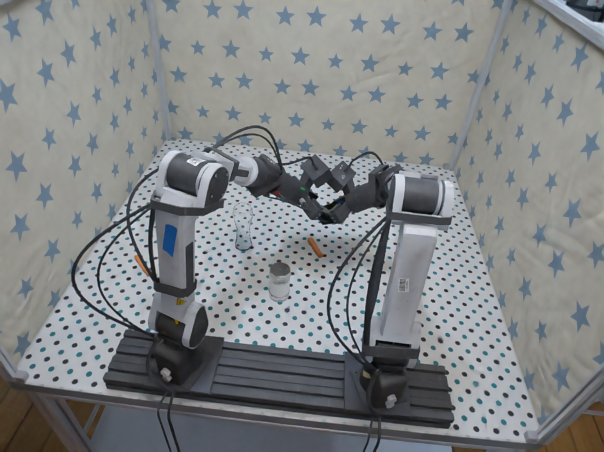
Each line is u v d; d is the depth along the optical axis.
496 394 0.897
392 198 0.662
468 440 0.831
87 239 1.103
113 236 1.180
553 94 0.934
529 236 0.977
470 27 1.270
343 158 1.584
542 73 0.992
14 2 0.745
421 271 0.664
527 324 0.942
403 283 0.678
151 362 0.853
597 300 0.721
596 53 0.792
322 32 1.317
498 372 0.939
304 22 1.302
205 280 1.083
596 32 0.767
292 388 0.834
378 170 0.935
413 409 0.818
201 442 1.230
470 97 1.410
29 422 1.451
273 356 0.893
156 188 0.657
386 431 0.833
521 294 0.984
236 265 1.131
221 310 1.015
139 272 1.087
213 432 1.255
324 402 0.817
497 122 1.225
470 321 1.043
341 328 1.001
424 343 0.985
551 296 0.862
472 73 1.358
